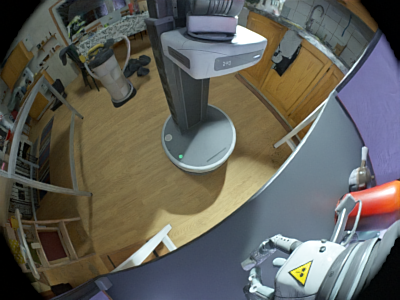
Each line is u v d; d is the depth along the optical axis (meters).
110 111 1.178
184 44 0.196
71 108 0.916
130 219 0.804
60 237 0.497
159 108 1.173
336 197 0.185
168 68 0.356
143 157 0.993
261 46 0.229
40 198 0.680
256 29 0.672
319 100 0.592
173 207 0.860
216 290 0.131
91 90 1.359
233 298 0.119
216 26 0.195
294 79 0.704
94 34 0.843
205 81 0.524
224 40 0.202
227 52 0.202
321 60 0.405
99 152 0.999
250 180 0.937
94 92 1.332
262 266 0.148
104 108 1.200
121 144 1.032
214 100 1.214
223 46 0.193
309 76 0.569
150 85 1.304
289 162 0.223
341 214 0.057
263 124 1.126
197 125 0.824
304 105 0.747
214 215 0.843
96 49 0.597
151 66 1.462
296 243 0.069
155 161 0.983
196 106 0.653
